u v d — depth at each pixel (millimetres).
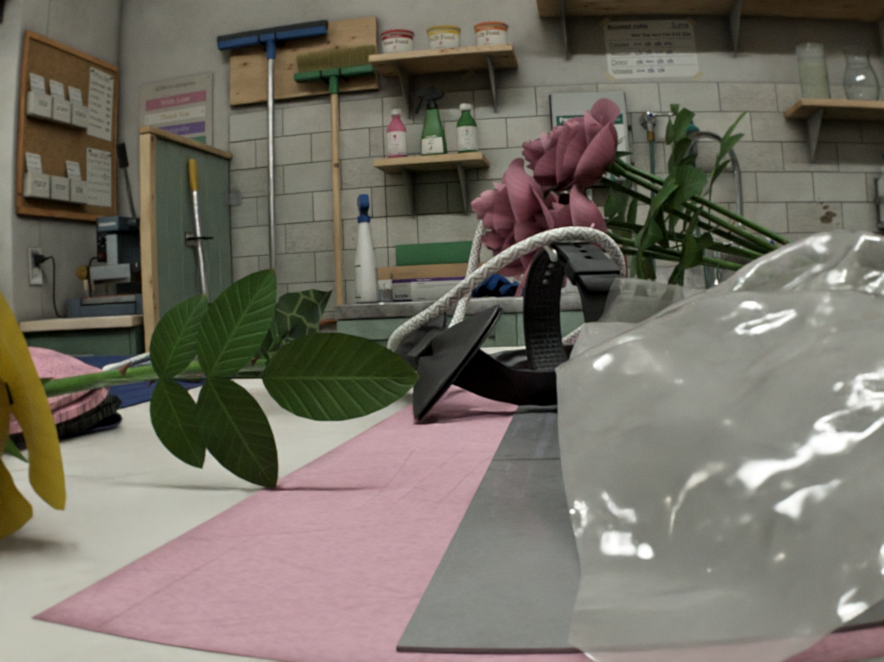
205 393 242
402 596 150
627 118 2607
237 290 246
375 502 222
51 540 184
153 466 276
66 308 2548
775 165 2540
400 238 2743
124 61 2872
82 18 2593
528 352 422
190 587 155
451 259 2465
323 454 292
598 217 531
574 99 2550
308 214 2785
